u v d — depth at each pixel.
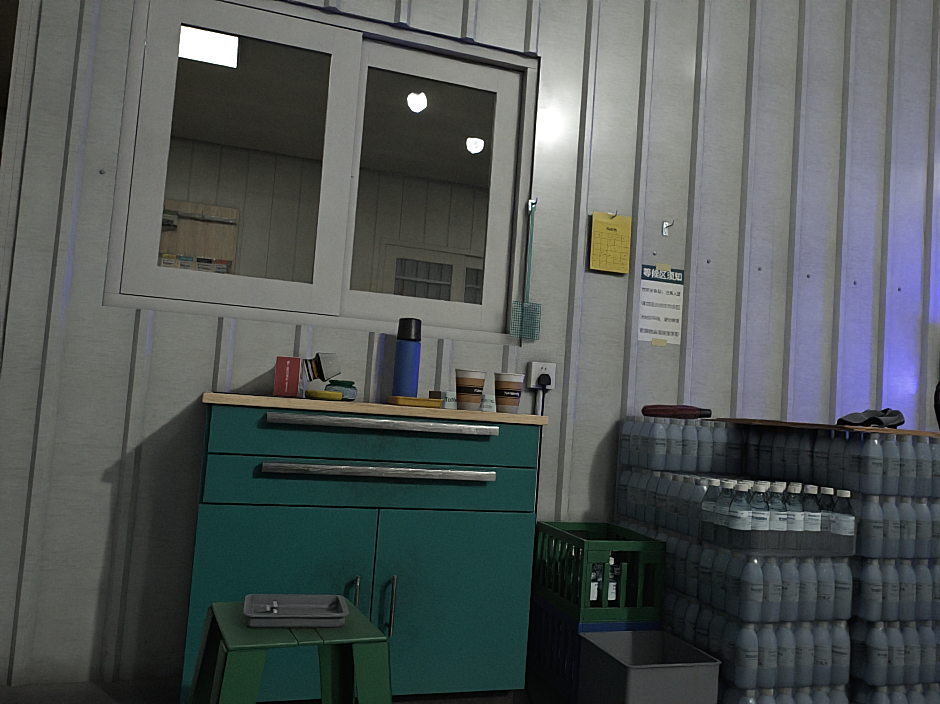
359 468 1.930
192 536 2.225
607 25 2.720
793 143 2.952
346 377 2.382
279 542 1.895
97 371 2.164
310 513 1.921
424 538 2.009
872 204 3.064
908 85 3.148
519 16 2.615
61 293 2.127
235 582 1.859
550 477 2.583
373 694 1.231
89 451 2.150
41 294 2.128
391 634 1.928
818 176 2.985
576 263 2.626
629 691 1.907
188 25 2.306
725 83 2.867
